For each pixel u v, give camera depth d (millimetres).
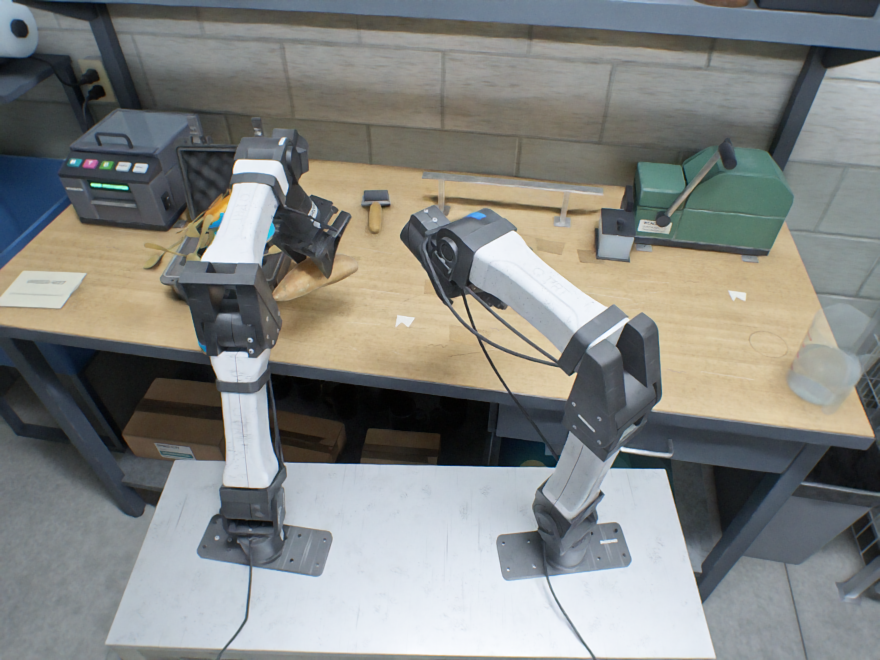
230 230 747
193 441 1695
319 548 911
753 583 1724
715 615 1660
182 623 839
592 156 1544
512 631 836
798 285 1300
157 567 897
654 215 1339
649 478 1012
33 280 1293
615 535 929
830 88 1332
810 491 1460
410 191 1559
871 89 1318
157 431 1719
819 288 1710
